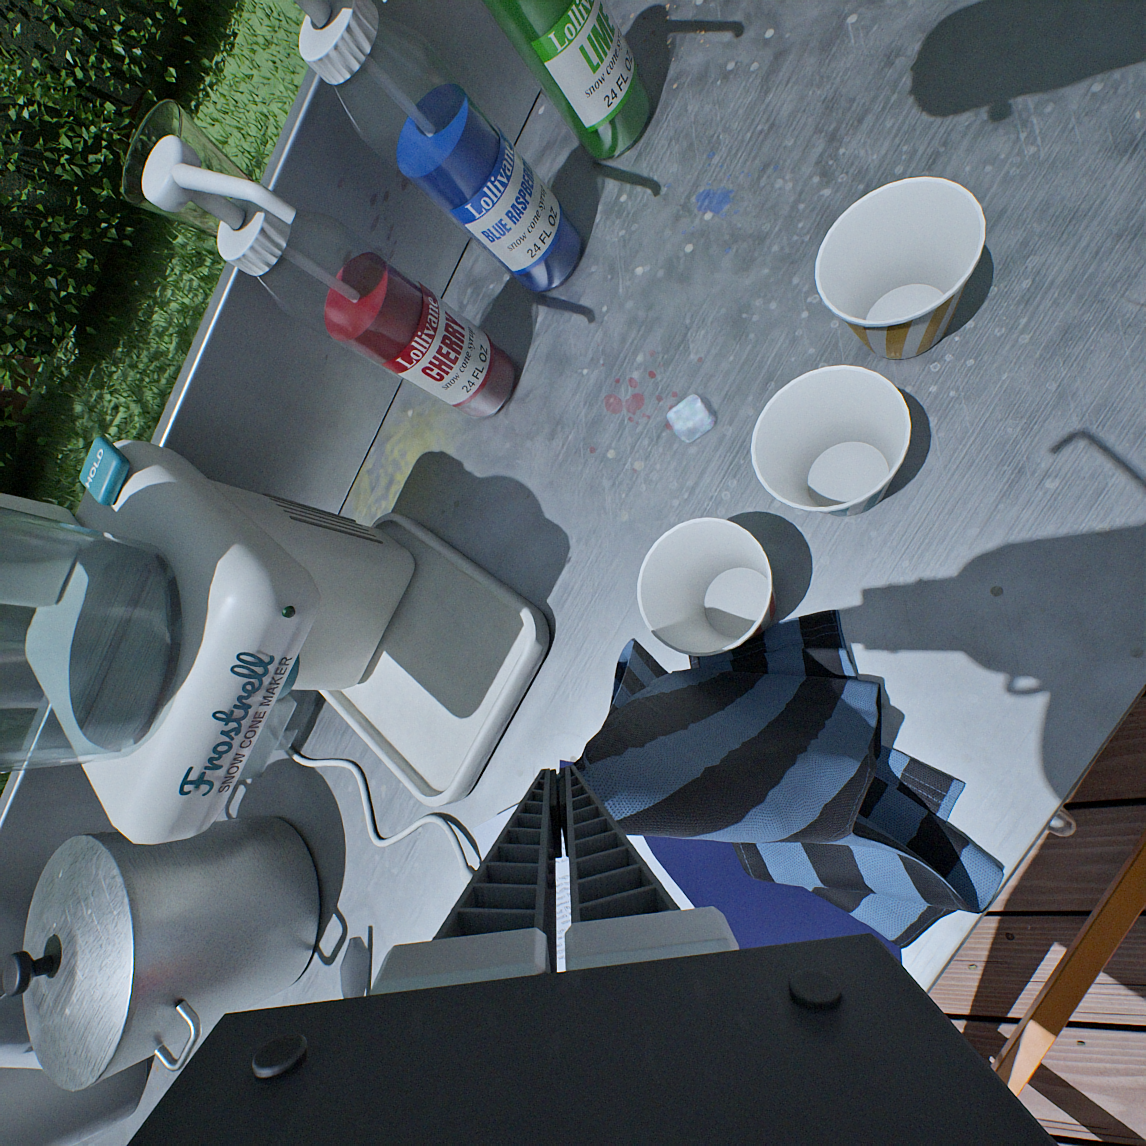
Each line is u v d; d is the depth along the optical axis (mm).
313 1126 67
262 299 529
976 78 414
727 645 389
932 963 359
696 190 512
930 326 364
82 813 636
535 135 614
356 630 560
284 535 467
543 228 515
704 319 491
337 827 619
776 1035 72
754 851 376
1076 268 371
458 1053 75
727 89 510
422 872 557
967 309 397
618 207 550
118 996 464
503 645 529
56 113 4114
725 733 310
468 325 525
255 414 570
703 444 477
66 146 4008
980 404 386
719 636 437
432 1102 68
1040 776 346
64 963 487
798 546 430
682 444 486
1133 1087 951
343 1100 70
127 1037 465
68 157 4003
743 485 456
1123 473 346
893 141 436
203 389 530
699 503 472
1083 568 349
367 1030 80
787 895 389
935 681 378
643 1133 62
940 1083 64
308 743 658
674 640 393
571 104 504
